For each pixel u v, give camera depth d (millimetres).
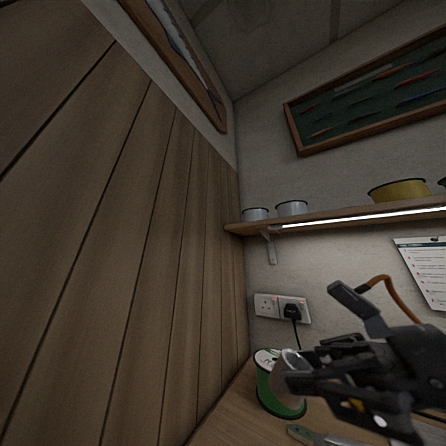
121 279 244
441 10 641
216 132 761
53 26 250
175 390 273
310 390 155
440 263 384
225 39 895
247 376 412
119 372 213
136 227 286
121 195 277
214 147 694
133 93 361
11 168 177
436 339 133
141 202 308
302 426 286
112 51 339
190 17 815
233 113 1165
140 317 254
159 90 449
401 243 432
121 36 374
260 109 1017
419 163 487
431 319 365
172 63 517
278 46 924
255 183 799
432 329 142
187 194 442
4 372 142
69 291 191
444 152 467
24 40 214
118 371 213
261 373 349
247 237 702
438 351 127
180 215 395
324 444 251
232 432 276
